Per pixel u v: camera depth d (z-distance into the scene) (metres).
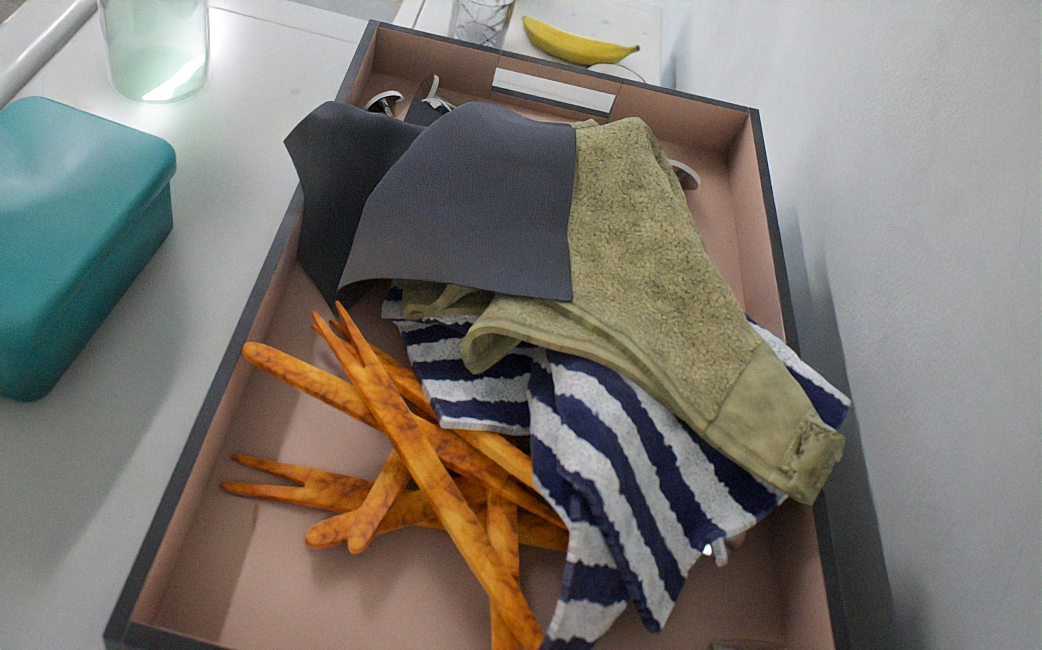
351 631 0.362
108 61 0.627
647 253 0.473
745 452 0.392
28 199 0.435
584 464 0.363
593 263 0.470
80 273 0.410
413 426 0.397
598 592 0.352
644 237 0.478
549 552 0.397
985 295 0.415
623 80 0.610
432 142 0.513
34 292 0.395
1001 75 0.450
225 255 0.510
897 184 0.530
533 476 0.380
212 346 0.463
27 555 0.374
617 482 0.366
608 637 0.373
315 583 0.374
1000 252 0.412
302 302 0.483
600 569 0.354
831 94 0.672
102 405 0.430
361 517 0.382
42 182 0.445
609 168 0.505
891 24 0.597
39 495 0.394
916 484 0.431
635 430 0.389
